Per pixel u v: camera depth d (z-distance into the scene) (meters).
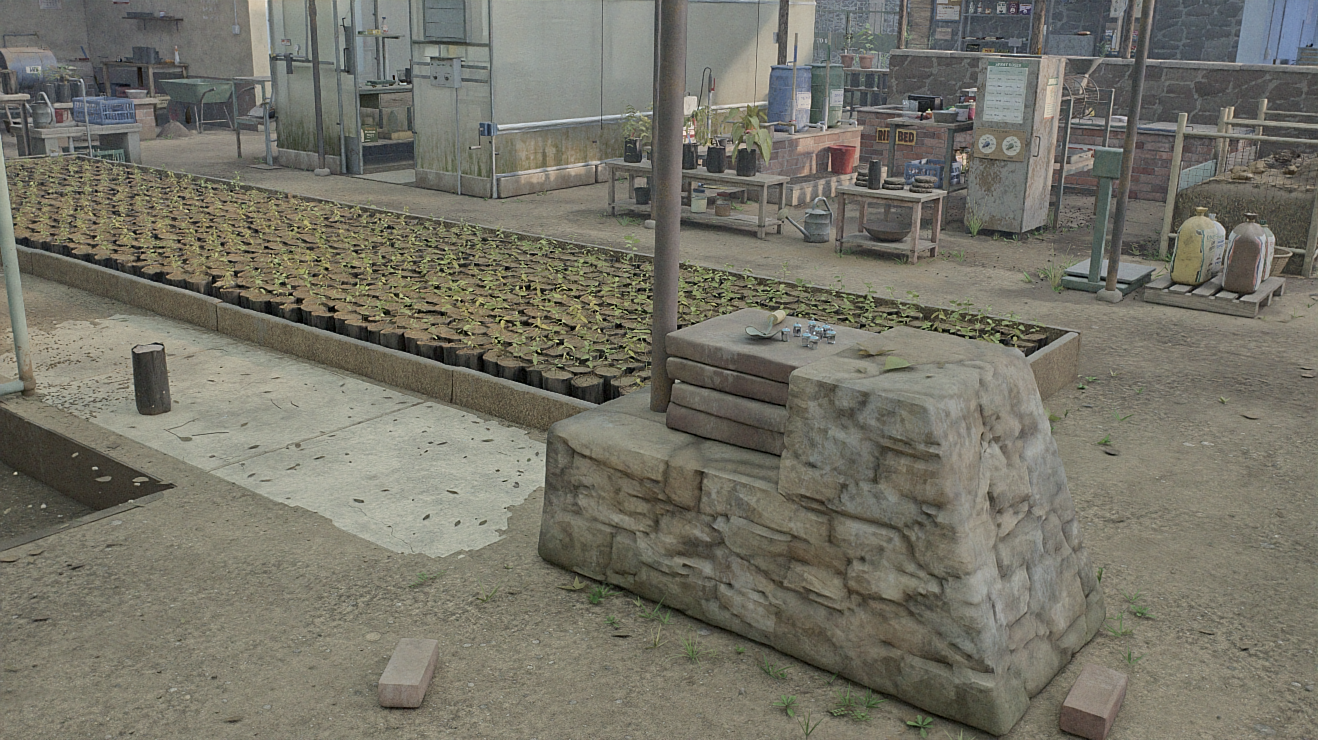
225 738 2.702
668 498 3.228
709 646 3.138
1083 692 2.834
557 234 8.670
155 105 15.166
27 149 10.431
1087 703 2.788
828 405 2.882
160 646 3.079
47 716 2.770
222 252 6.812
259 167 11.675
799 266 7.768
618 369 4.823
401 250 7.051
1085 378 5.508
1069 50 16.827
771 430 3.204
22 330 4.858
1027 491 3.029
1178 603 3.410
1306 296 7.224
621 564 3.373
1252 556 3.712
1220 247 7.282
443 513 3.896
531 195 10.386
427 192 10.439
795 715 2.836
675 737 2.741
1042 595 3.015
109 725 2.741
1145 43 6.570
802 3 13.390
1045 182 8.921
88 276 6.652
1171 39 16.377
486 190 10.145
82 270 6.678
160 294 6.220
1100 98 11.730
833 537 2.927
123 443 4.439
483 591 3.338
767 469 3.129
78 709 2.799
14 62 13.749
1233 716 2.872
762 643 3.155
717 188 9.982
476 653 3.081
